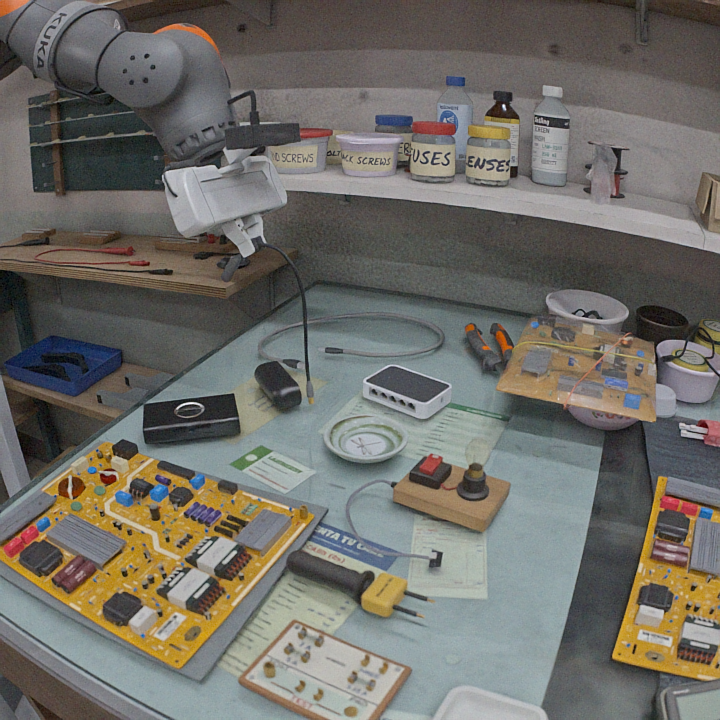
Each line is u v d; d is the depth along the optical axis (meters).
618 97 0.912
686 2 0.647
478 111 1.028
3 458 0.986
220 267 1.193
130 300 1.558
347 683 0.451
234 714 0.443
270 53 1.124
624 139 0.942
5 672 0.594
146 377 1.514
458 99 1.032
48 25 0.670
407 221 1.179
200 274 1.160
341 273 1.285
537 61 0.942
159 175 1.350
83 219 1.510
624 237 1.020
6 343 1.891
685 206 0.924
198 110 0.694
